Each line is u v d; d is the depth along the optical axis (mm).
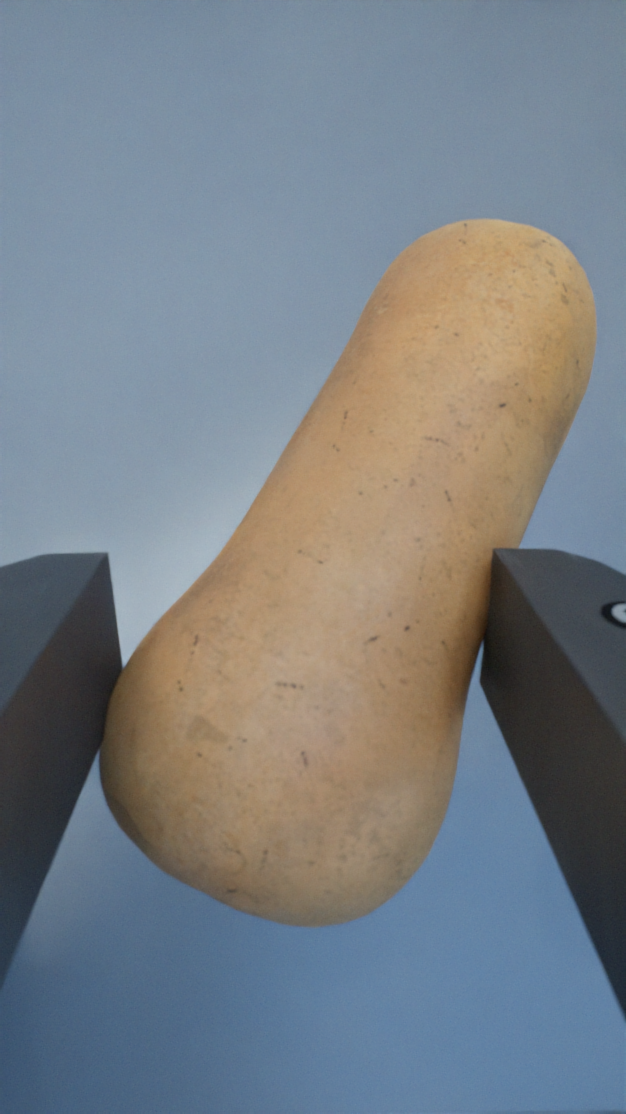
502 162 340
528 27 366
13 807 74
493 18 364
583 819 77
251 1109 227
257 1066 230
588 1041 246
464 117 344
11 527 263
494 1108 236
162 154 314
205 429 284
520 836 260
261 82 332
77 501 269
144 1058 226
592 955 253
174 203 309
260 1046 231
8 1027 223
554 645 86
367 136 333
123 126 315
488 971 247
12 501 265
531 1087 240
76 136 310
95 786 244
